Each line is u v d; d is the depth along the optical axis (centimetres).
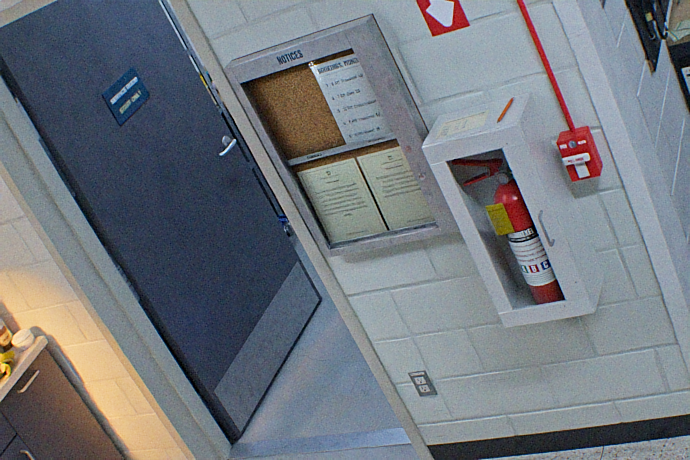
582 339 345.6
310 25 314.0
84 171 427.2
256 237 518.6
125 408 455.4
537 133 298.6
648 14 378.2
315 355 513.7
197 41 329.8
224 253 495.5
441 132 304.6
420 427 396.5
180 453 460.1
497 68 300.4
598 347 345.2
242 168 518.6
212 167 498.9
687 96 421.7
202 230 484.8
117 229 438.0
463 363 370.3
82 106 432.1
